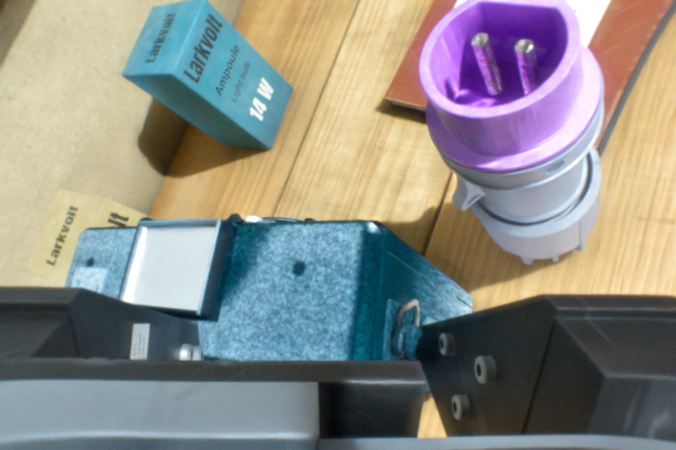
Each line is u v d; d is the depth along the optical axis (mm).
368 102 358
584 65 141
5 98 335
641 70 266
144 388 53
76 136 382
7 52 331
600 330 73
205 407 50
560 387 74
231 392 53
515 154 142
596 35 271
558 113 130
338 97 376
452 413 126
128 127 419
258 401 52
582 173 190
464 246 283
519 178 147
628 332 73
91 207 293
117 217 298
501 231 206
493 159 145
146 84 334
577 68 123
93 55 379
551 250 220
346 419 57
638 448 55
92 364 56
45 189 370
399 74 335
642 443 55
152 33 330
